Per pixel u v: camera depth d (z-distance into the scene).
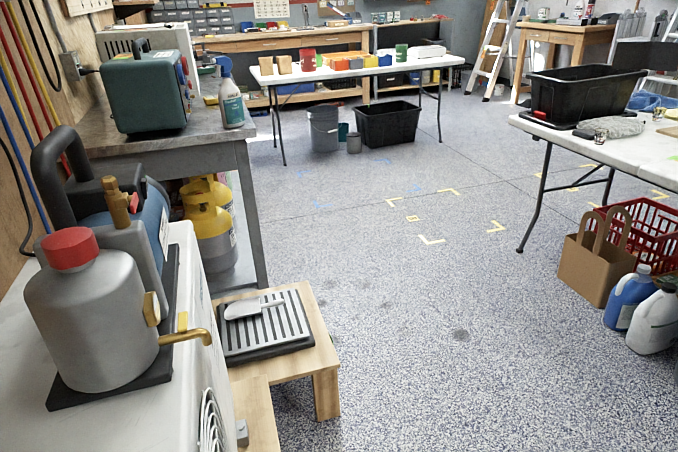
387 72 3.650
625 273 1.971
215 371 0.810
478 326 1.964
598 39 4.290
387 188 3.322
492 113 4.957
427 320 2.014
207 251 1.973
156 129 1.632
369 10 5.721
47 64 1.654
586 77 2.172
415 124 4.151
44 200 0.467
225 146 1.702
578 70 2.146
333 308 2.122
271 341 1.496
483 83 6.202
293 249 2.618
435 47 3.889
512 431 1.512
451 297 2.151
